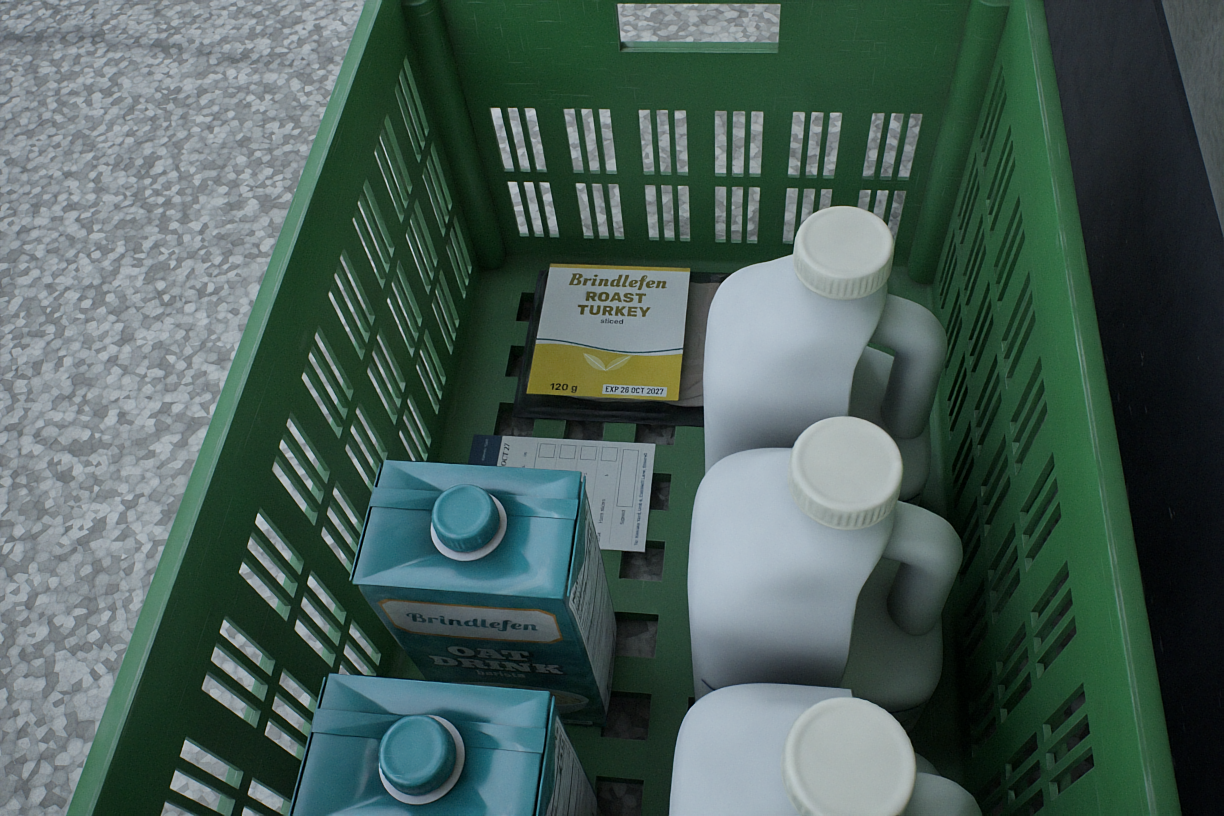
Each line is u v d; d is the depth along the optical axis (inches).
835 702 13.02
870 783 12.48
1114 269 22.77
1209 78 18.76
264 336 16.81
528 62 24.08
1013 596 18.36
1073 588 15.07
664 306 27.84
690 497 25.52
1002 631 19.01
